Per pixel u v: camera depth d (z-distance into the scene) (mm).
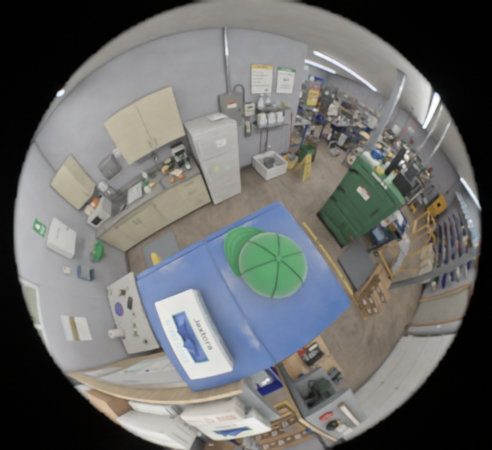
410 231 2393
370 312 1526
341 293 355
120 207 1861
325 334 1644
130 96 746
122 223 1707
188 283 380
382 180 1085
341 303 341
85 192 1045
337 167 3307
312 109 3176
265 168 2737
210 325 295
